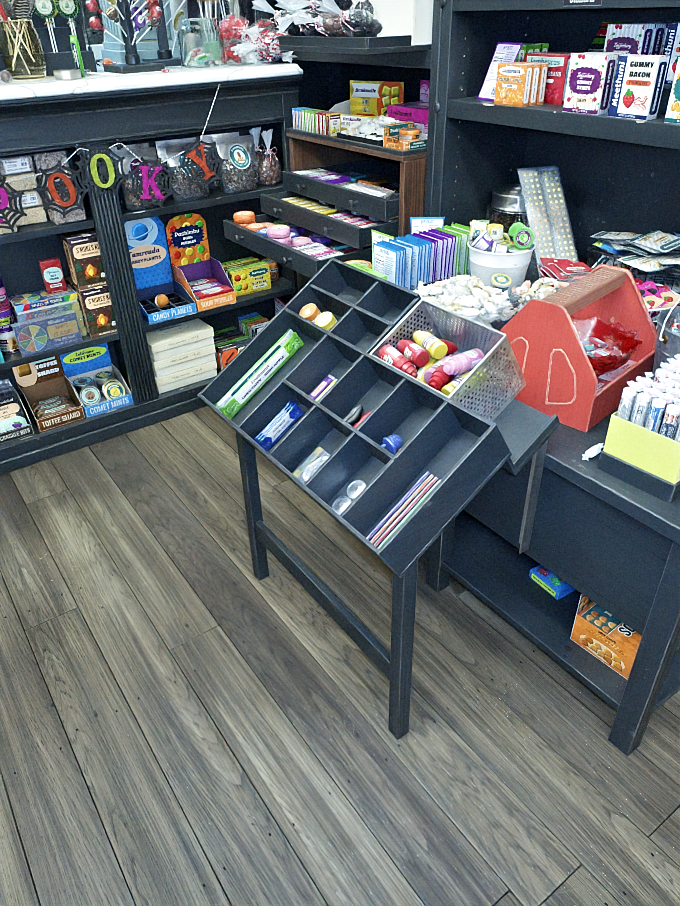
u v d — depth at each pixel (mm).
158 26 1970
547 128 1453
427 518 1014
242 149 2179
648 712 1223
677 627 1088
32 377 2251
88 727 1363
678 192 1575
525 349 1238
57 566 1771
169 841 1171
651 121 1275
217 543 1825
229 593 1667
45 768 1291
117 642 1546
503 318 1442
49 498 2015
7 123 1729
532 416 1166
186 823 1196
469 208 1856
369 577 1701
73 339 2105
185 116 1976
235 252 2509
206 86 1940
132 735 1345
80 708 1401
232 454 2188
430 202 1818
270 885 1108
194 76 1914
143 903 1091
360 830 1178
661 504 1043
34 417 2154
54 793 1249
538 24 1712
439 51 1622
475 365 1139
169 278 2384
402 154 1736
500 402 1185
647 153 1604
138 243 2265
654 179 1611
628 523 1108
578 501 1184
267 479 2067
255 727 1353
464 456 1005
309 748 1312
